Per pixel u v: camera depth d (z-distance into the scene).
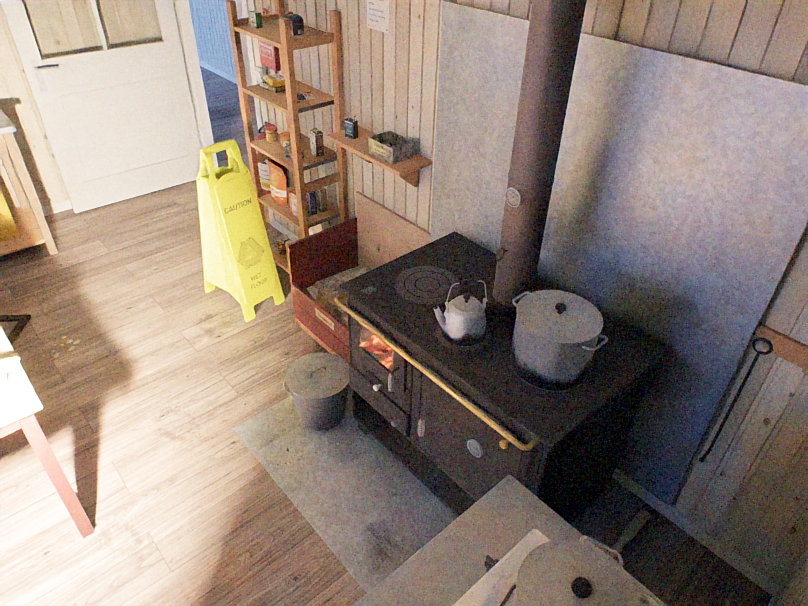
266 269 3.311
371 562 2.203
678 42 1.652
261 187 3.686
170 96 4.288
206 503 2.391
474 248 2.453
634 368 1.892
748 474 2.028
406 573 1.256
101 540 2.254
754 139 1.568
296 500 2.408
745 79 1.529
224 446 2.622
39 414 2.749
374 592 1.223
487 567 1.214
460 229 2.611
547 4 1.506
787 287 1.684
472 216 2.520
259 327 3.282
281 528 2.309
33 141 3.965
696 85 1.627
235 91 6.492
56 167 4.135
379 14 2.519
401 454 2.483
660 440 2.211
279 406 2.814
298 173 2.964
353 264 3.396
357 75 2.799
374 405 2.417
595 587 1.000
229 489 2.446
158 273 3.680
